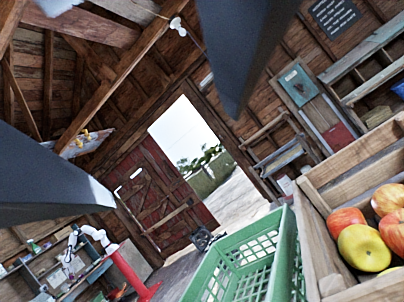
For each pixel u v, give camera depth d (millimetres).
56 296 3481
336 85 2913
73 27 1677
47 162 83
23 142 80
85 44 2461
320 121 3078
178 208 4195
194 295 541
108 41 2040
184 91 3597
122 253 4316
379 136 486
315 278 247
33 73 3455
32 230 3995
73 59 3984
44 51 3488
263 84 3297
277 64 3178
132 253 4471
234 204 4991
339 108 2972
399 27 2328
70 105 4253
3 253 3540
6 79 3095
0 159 65
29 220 70
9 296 3242
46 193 71
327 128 3070
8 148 71
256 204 3971
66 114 4236
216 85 110
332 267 332
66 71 3941
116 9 1805
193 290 547
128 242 4547
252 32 71
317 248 331
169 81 3564
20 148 76
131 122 4010
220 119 3527
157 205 4427
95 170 4555
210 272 618
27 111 3026
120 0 1756
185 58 3564
